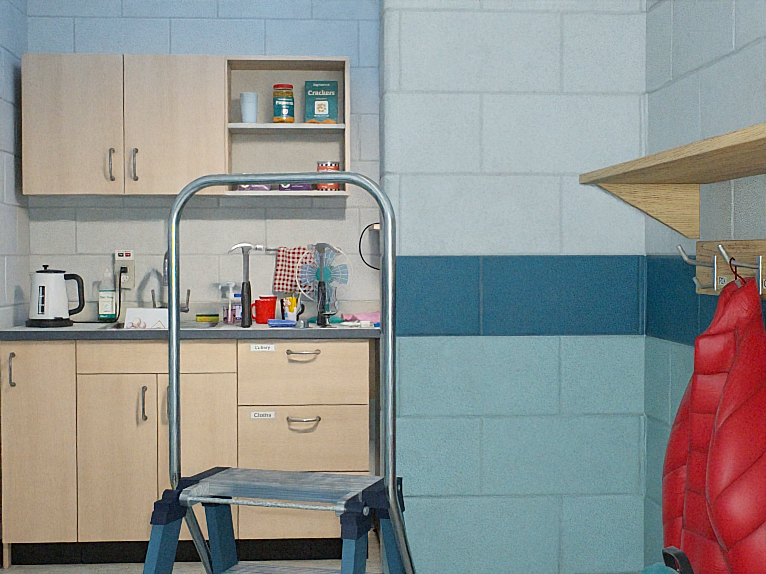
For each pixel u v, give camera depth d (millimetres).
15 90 4804
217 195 4838
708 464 2040
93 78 4744
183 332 4478
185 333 4479
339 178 2414
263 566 2737
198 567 4520
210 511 2636
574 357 2974
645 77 2976
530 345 2965
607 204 2968
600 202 2967
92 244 5059
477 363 2958
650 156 1988
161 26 5053
